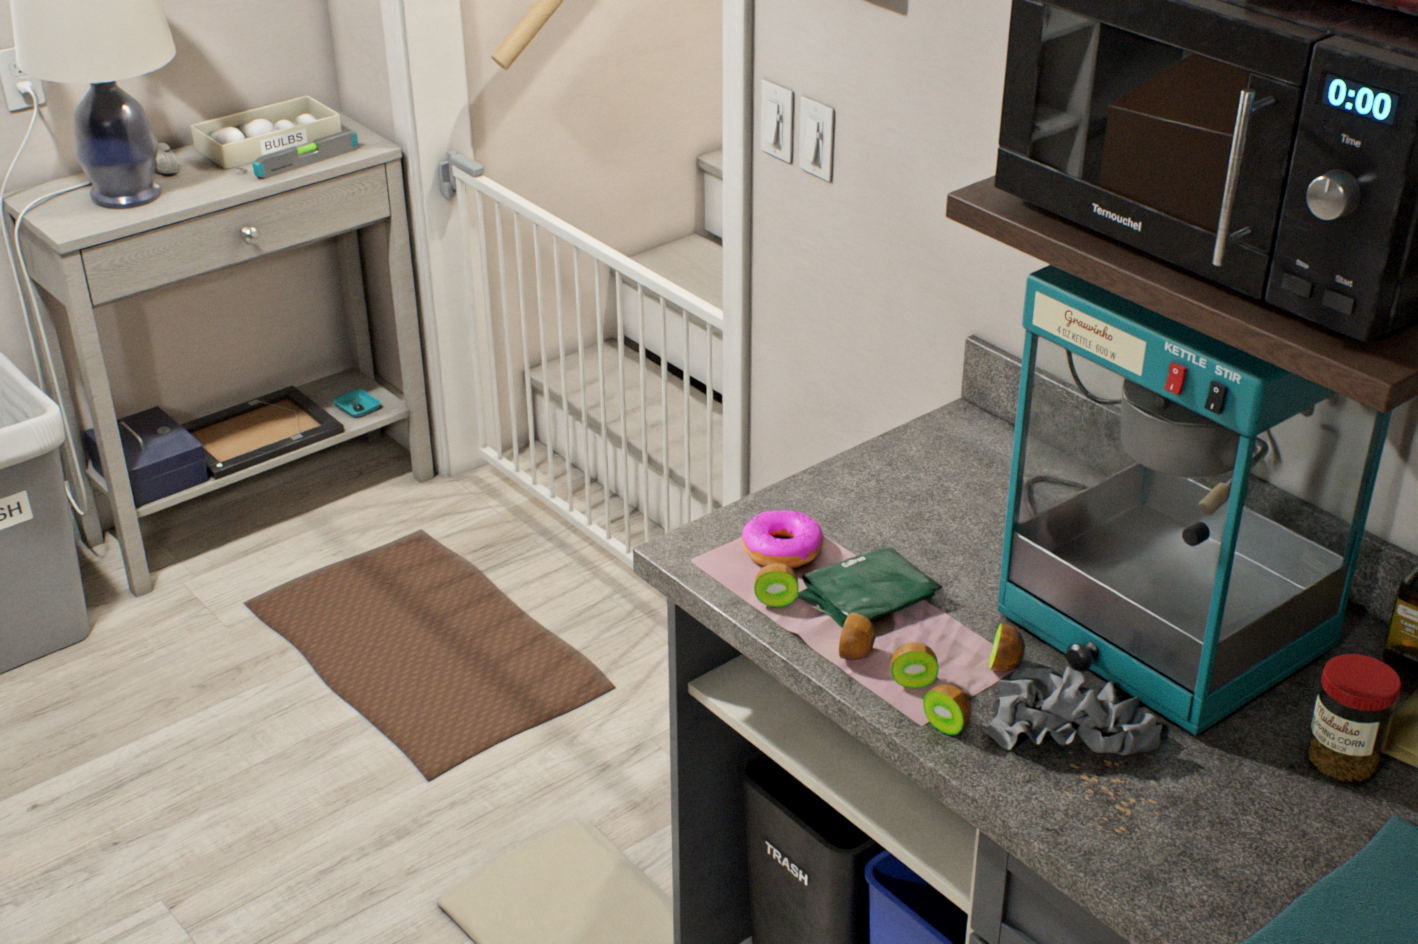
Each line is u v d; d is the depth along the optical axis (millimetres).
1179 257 1845
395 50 3689
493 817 3294
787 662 2211
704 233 4428
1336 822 1985
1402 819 1982
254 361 4123
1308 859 1939
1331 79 1644
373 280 4172
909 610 2292
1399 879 1912
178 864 3207
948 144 2585
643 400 3565
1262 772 2049
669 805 3317
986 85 2490
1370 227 1666
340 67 3927
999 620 2276
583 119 4047
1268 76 1694
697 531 2439
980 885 2098
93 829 3281
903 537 2426
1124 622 2114
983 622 2273
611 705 3548
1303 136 1687
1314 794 2020
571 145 4056
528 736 3474
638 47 4061
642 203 4260
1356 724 1983
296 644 3705
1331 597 2158
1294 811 1998
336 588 3860
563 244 4161
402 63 3691
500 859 3176
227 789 3361
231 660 3670
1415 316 1749
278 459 3939
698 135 4282
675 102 4195
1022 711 2107
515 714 3521
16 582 3563
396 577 3892
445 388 4094
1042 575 2195
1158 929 1857
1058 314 2009
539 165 4023
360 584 3872
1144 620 2087
